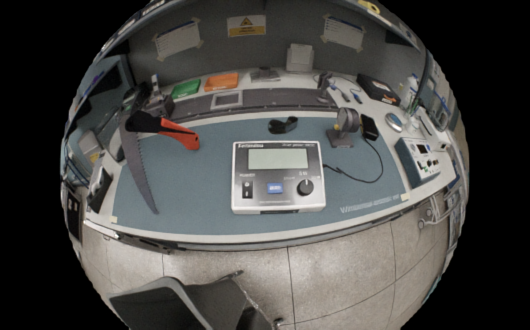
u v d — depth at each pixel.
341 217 0.314
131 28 0.131
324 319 0.773
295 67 0.594
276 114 0.463
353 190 0.343
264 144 0.322
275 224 0.312
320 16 0.381
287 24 0.440
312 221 0.313
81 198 1.172
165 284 0.251
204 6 0.302
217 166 0.376
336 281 0.945
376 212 0.314
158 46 0.409
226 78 0.581
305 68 0.597
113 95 0.534
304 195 0.288
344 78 0.616
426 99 0.666
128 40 0.266
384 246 1.035
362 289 0.869
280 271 1.019
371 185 0.348
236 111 0.454
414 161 0.318
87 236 0.890
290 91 0.505
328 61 0.601
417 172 0.303
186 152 0.399
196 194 0.342
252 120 0.450
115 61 0.342
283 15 0.397
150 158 0.393
